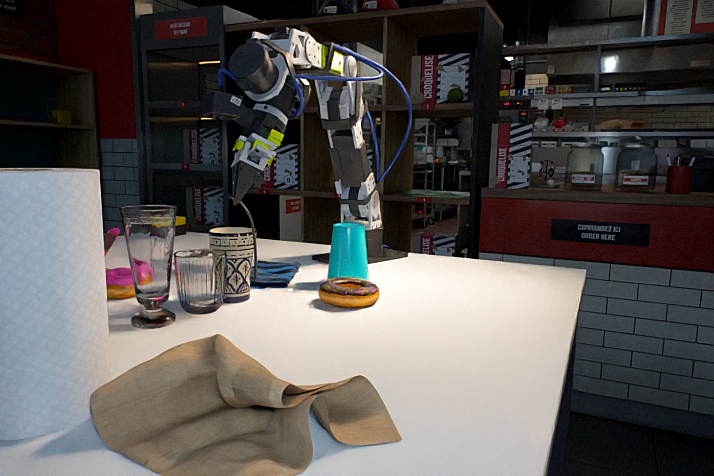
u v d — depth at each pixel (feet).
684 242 6.312
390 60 7.683
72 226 1.544
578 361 6.992
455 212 32.475
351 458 1.454
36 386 1.525
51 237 1.499
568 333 2.513
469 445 1.529
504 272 3.812
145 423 1.587
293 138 15.221
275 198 10.080
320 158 8.795
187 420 1.616
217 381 1.710
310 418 1.669
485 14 6.942
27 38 9.565
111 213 10.100
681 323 6.459
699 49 17.860
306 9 16.716
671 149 13.697
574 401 7.214
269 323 2.592
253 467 1.340
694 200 6.198
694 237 6.264
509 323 2.649
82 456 1.449
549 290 3.317
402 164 8.482
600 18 18.231
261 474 1.321
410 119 3.748
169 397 1.624
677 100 13.522
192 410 1.683
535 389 1.903
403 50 8.132
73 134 10.017
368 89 23.209
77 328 1.585
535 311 2.862
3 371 1.494
